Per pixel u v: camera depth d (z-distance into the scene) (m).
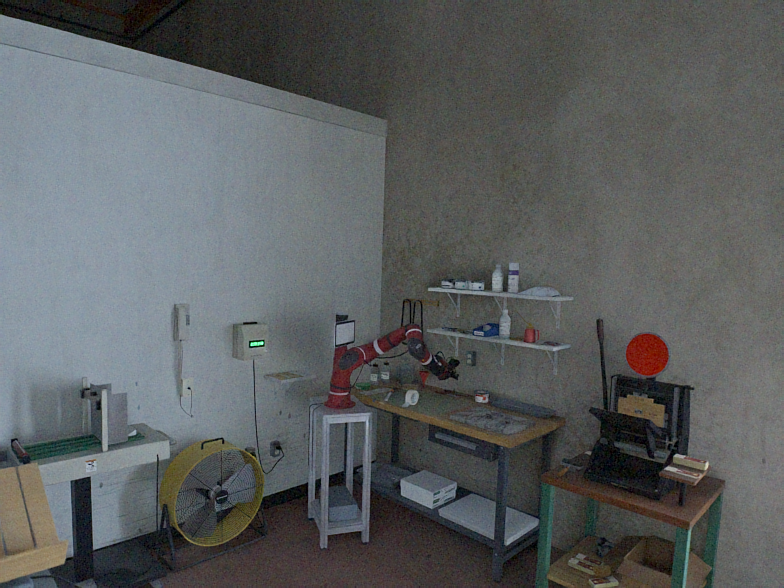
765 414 2.603
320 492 3.627
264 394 3.794
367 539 3.411
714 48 2.731
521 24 3.548
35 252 2.734
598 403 3.226
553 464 3.443
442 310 4.082
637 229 3.045
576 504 3.331
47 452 2.534
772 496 2.579
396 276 4.421
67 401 2.885
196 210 3.353
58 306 2.828
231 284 3.559
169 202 3.227
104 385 2.867
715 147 2.745
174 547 3.280
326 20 5.018
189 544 3.290
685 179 2.855
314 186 3.992
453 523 3.329
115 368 3.060
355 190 4.281
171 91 3.187
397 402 3.618
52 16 7.278
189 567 3.072
